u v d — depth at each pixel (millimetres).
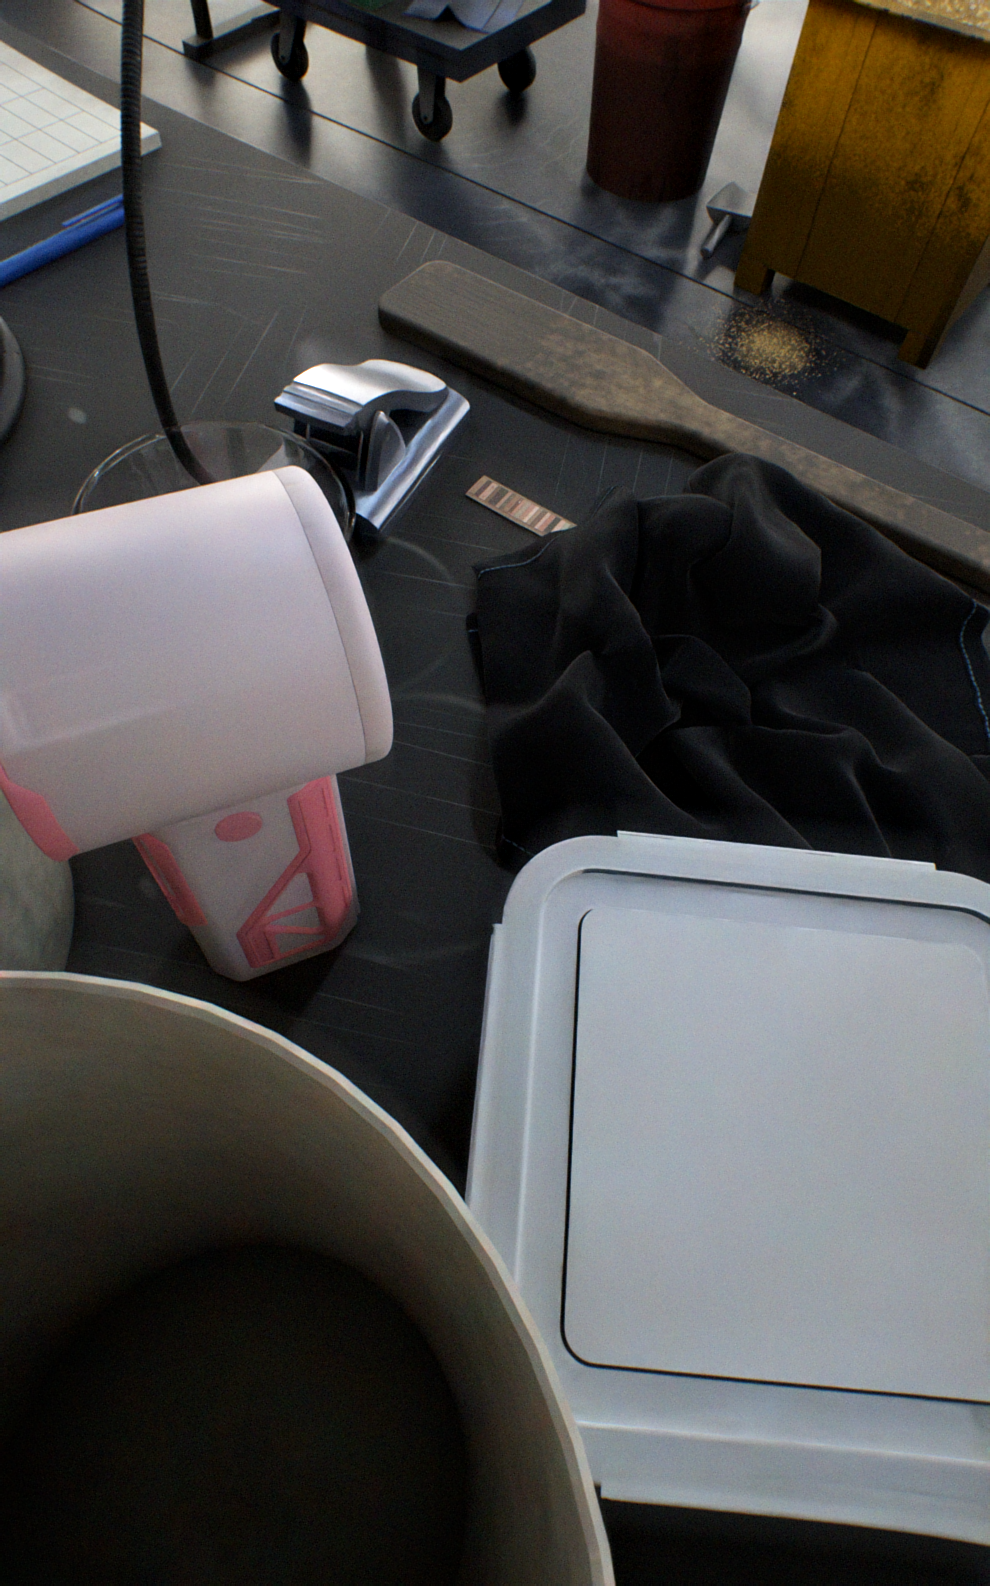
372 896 329
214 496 186
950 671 389
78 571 173
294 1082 118
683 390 457
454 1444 248
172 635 173
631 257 1982
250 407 455
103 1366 254
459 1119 293
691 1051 235
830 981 246
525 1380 105
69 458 432
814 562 367
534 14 2047
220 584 175
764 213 1813
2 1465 240
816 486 427
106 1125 164
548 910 254
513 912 250
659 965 246
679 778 357
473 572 409
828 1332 205
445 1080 298
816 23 1556
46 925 293
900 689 383
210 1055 126
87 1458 243
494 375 466
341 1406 252
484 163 2147
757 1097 230
